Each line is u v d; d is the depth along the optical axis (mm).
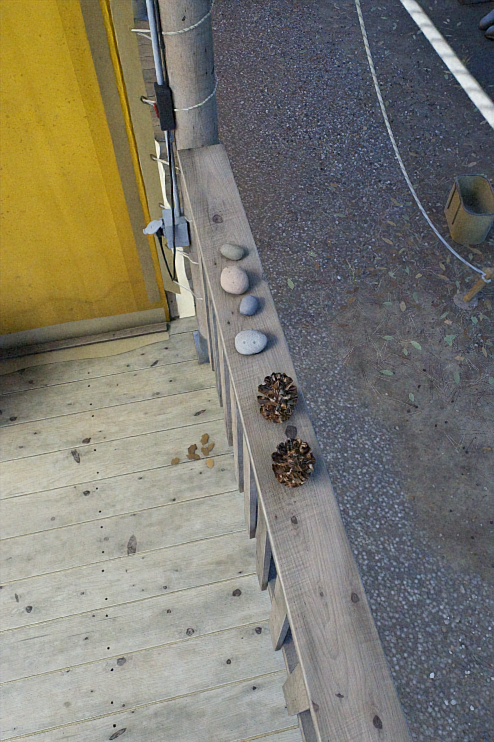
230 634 1642
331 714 746
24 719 1528
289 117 3005
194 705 1546
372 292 2346
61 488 1888
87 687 1569
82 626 1653
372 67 1375
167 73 1274
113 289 2041
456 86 3162
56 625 1655
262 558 1361
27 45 1308
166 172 2761
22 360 2158
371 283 2372
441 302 2313
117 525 1816
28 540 1789
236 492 1876
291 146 2863
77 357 2167
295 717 1531
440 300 2320
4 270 1856
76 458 1942
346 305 2307
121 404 2060
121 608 1680
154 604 1686
